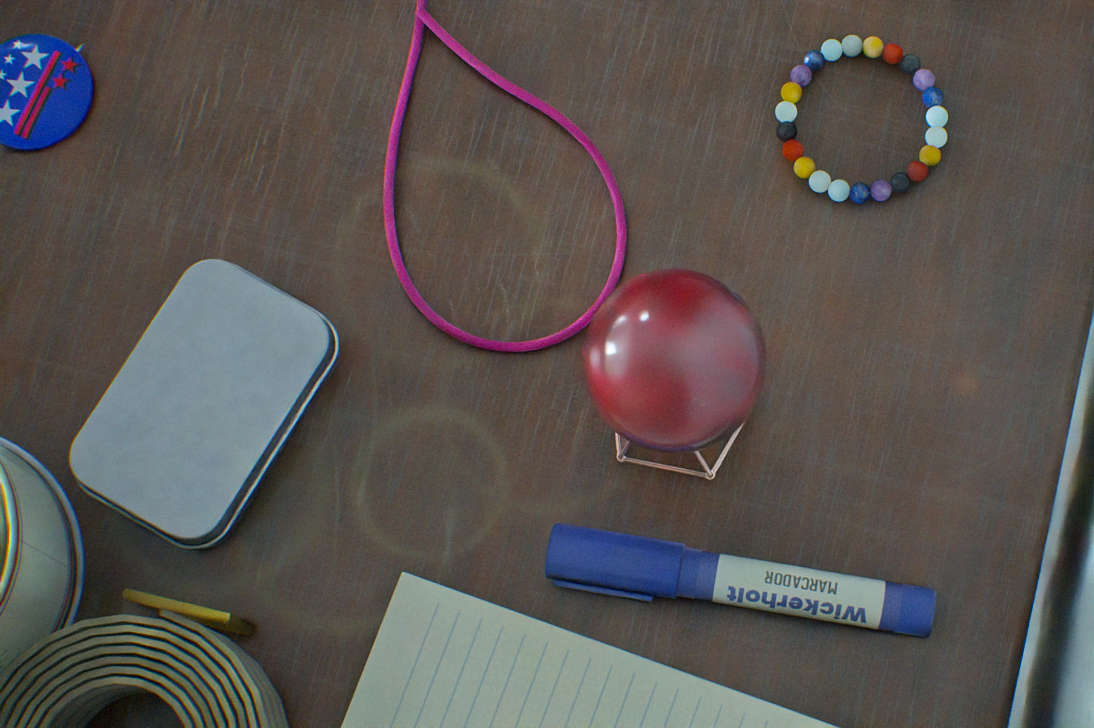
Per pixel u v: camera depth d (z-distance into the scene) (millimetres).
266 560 715
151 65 756
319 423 726
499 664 699
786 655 709
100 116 752
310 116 752
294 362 708
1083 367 869
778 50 760
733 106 754
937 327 736
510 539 717
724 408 642
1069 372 733
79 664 670
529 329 735
